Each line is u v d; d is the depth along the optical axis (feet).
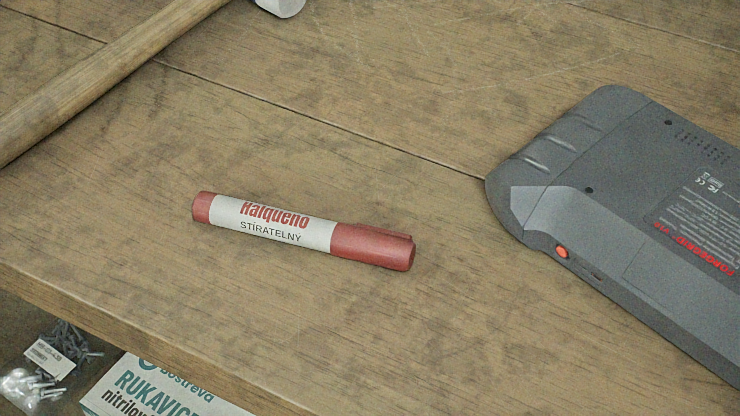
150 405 3.936
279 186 1.952
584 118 1.870
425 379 1.648
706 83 2.102
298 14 2.315
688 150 1.797
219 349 1.704
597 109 1.878
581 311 1.726
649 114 1.863
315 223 1.803
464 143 2.012
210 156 2.015
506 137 2.018
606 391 1.619
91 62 2.097
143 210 1.925
